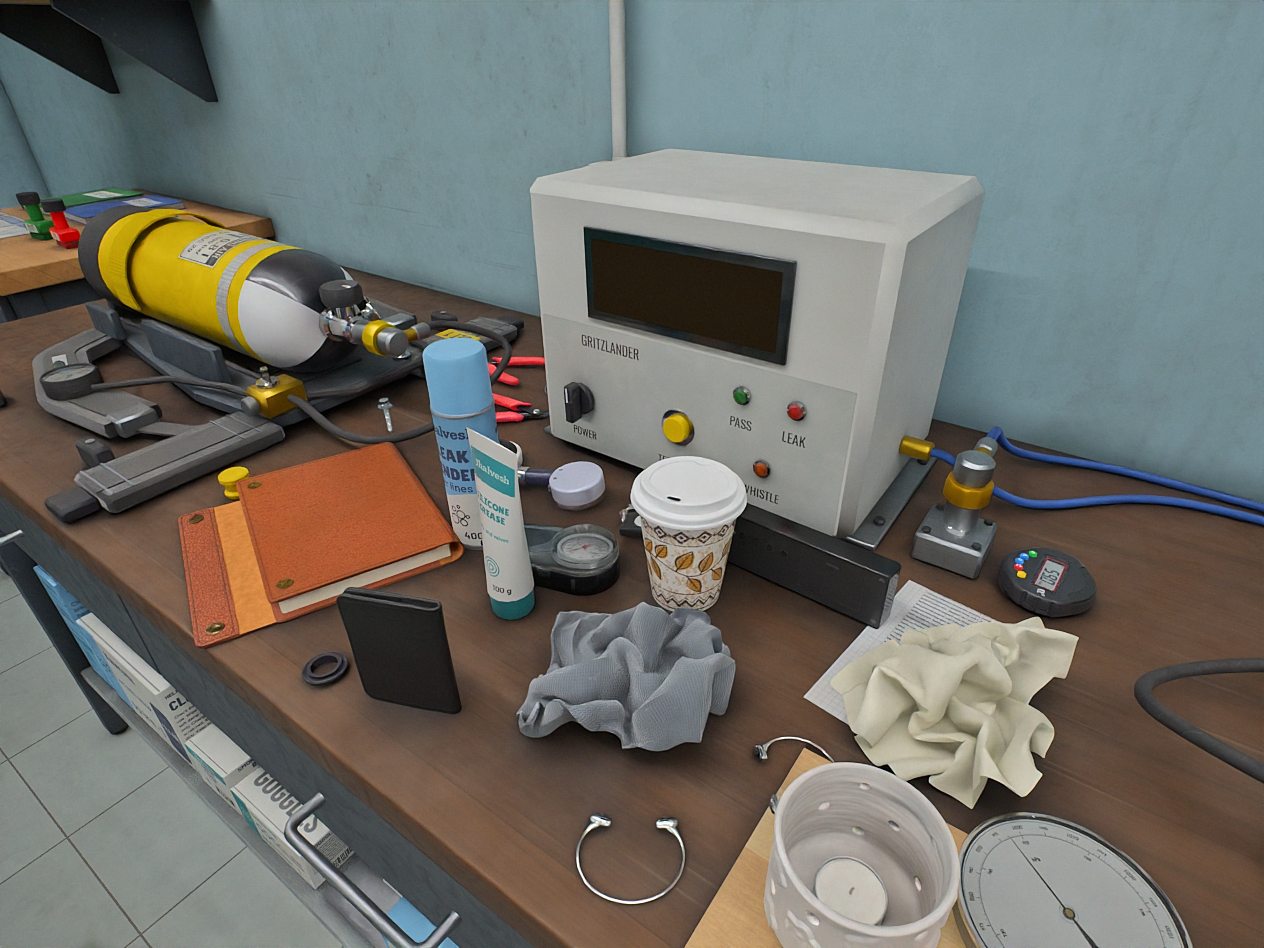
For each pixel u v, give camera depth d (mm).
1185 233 682
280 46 1323
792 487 674
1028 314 792
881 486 711
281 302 843
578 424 810
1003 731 490
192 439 822
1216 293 689
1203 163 653
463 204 1228
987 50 709
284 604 602
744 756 488
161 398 973
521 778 475
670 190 642
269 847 1136
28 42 1582
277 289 842
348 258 1494
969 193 659
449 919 497
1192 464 764
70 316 1257
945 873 353
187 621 604
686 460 598
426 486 780
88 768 1488
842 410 607
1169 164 667
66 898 1265
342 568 624
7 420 921
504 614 599
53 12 1600
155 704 1188
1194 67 628
